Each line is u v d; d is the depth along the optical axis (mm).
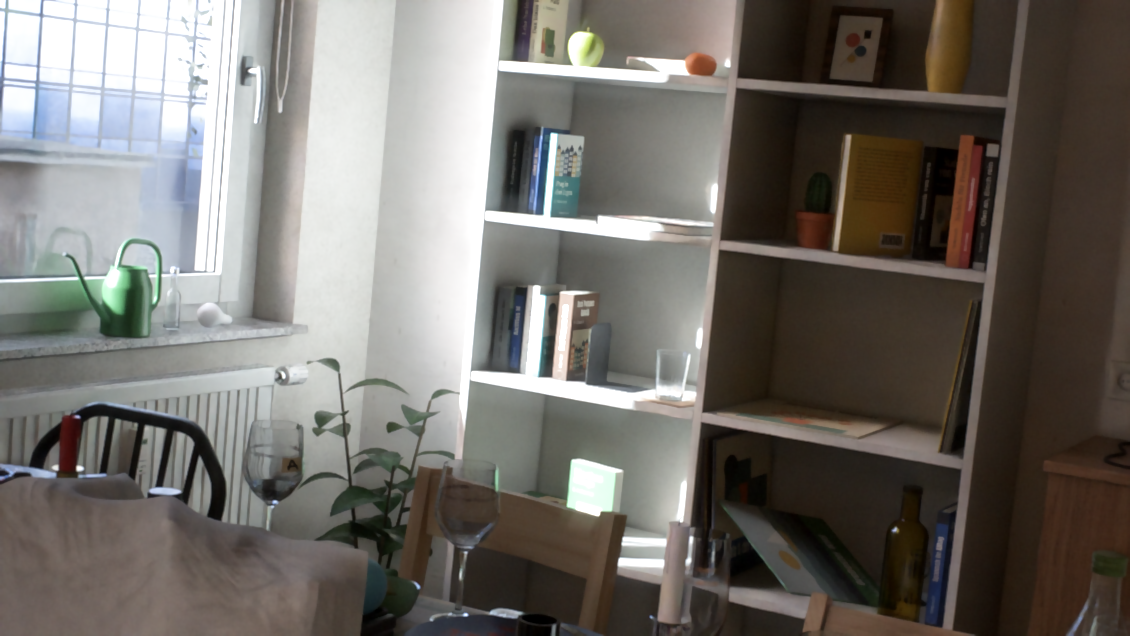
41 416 3347
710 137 3917
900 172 3472
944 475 3675
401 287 4398
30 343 3444
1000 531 3541
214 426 3812
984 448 3337
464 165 4283
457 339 4318
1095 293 3517
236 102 4048
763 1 3555
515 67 3757
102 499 1771
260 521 4003
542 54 3819
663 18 3963
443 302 4334
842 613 2101
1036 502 3598
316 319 4255
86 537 1730
